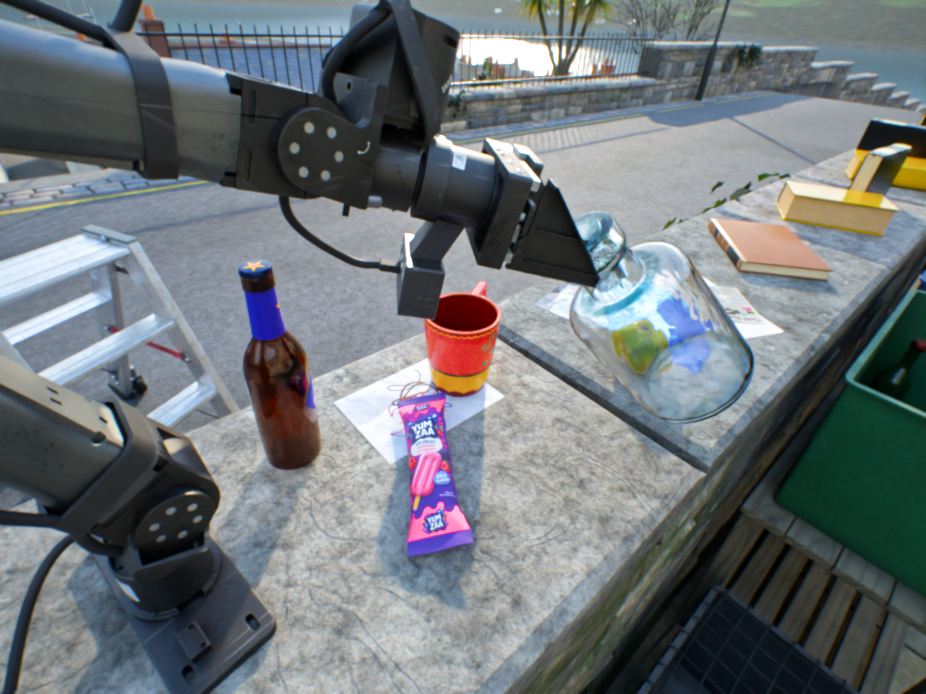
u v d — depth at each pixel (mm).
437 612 395
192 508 328
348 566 423
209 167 248
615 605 680
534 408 604
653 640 1276
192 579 371
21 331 1379
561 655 584
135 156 229
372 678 354
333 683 350
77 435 271
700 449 565
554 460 536
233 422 561
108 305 1578
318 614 389
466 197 347
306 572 417
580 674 782
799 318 824
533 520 472
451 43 336
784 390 712
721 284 915
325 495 484
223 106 239
